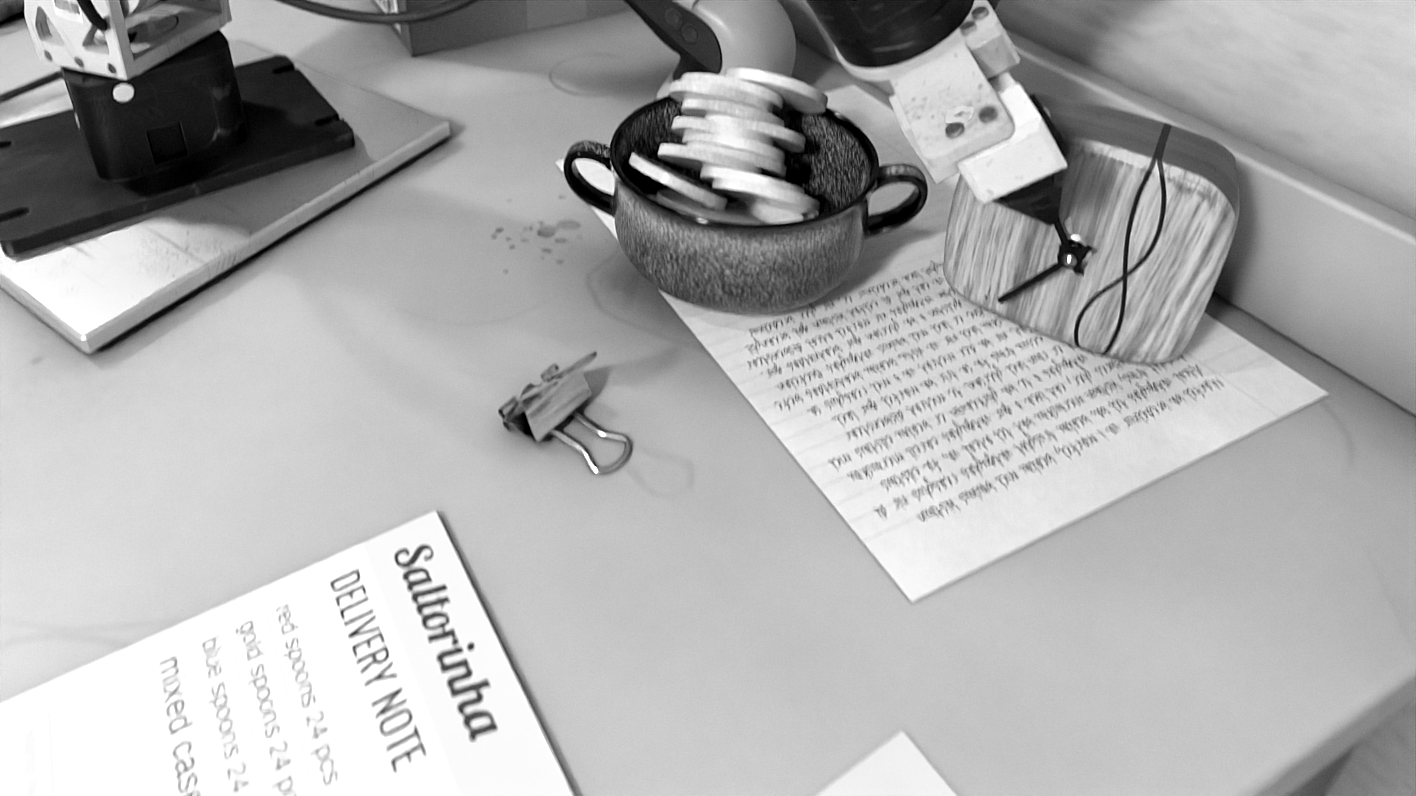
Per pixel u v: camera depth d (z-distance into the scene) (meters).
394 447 0.374
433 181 0.538
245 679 0.293
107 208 0.483
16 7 0.749
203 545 0.338
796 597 0.315
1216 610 0.307
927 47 0.344
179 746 0.277
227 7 0.534
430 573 0.323
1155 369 0.398
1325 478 0.350
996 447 0.365
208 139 0.522
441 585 0.319
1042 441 0.367
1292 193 0.395
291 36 0.715
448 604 0.313
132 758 0.274
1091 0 0.484
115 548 0.338
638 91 0.625
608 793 0.266
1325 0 0.386
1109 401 0.384
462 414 0.388
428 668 0.295
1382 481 0.348
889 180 0.426
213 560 0.332
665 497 0.350
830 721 0.281
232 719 0.283
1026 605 0.310
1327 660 0.293
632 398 0.393
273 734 0.279
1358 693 0.284
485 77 0.649
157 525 0.345
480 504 0.350
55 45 0.488
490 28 0.696
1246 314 0.427
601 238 0.488
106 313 0.427
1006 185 0.308
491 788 0.265
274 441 0.378
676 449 0.369
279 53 0.690
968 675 0.291
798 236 0.394
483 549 0.334
